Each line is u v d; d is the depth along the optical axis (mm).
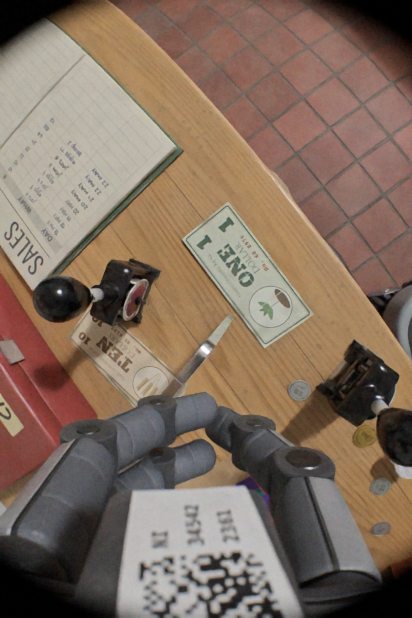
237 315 327
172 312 340
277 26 955
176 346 343
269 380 328
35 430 289
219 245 321
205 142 316
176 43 1024
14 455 298
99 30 324
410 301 742
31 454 294
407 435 163
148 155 316
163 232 333
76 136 328
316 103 965
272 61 974
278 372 325
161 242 335
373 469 316
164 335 344
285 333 319
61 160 334
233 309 328
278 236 312
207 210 323
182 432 118
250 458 106
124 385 357
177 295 337
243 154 310
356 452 318
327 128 968
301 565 53
